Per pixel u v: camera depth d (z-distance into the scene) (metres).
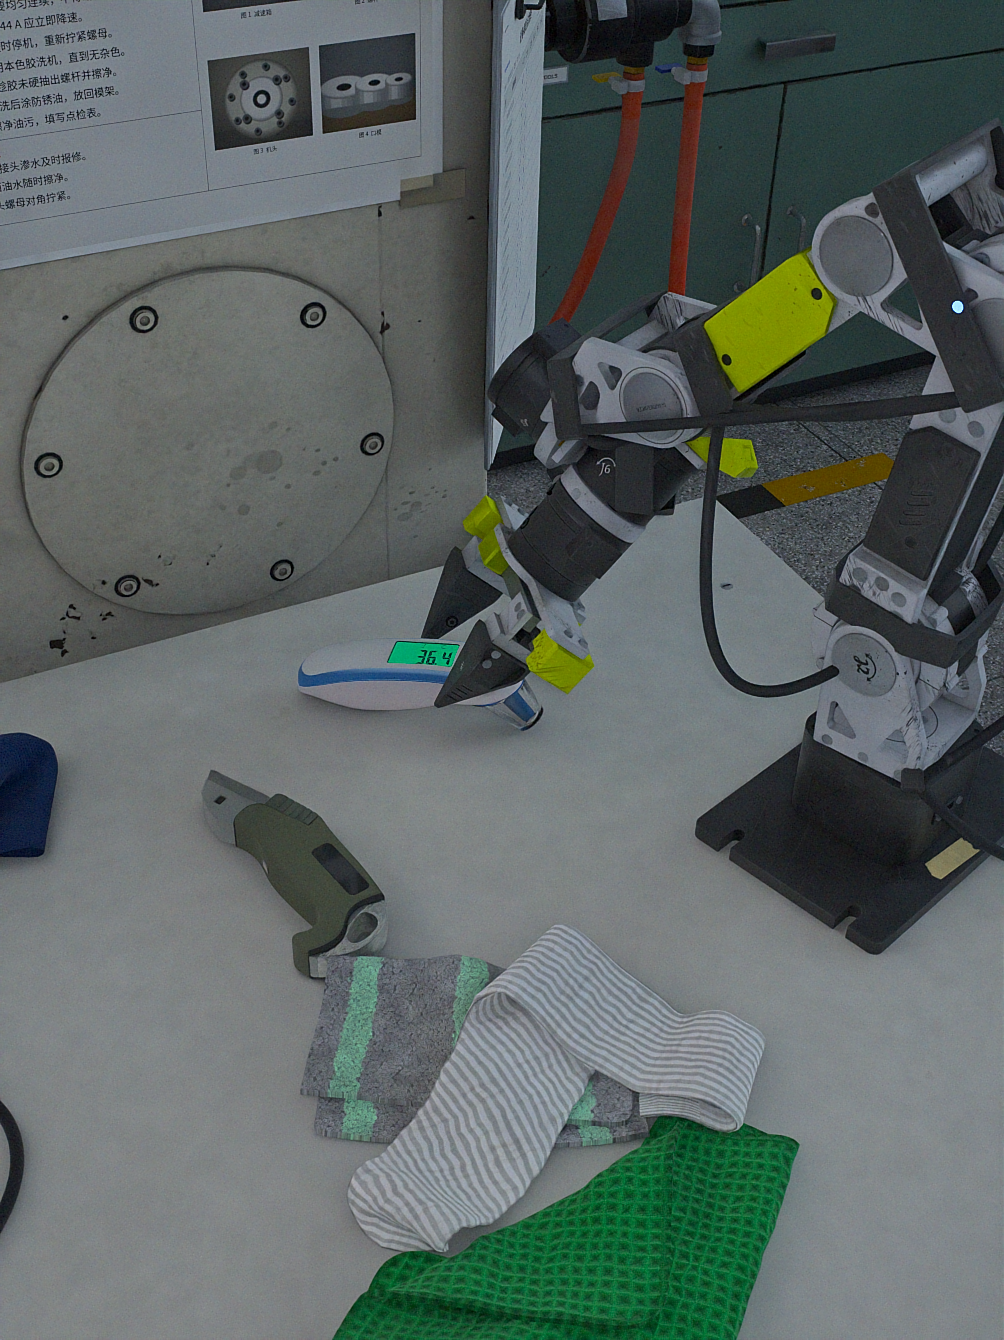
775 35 2.296
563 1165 0.748
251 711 0.998
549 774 0.958
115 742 0.973
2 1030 0.802
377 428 1.088
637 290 2.450
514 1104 0.752
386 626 1.068
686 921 0.869
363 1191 0.716
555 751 0.975
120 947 0.846
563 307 1.505
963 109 2.533
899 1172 0.749
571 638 0.890
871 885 0.880
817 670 1.041
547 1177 0.743
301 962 0.827
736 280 2.526
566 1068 0.773
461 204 1.025
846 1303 0.696
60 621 1.069
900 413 0.737
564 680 0.898
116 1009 0.814
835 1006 0.825
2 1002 0.816
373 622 1.072
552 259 2.348
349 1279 0.701
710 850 0.912
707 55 1.356
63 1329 0.679
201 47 0.892
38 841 0.892
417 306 1.054
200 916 0.864
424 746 0.976
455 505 1.165
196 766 0.957
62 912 0.864
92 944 0.847
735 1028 0.791
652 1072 0.775
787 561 2.408
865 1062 0.798
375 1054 0.784
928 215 0.688
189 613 1.106
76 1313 0.685
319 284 1.012
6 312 0.931
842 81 2.397
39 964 0.836
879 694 0.836
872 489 2.571
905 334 0.727
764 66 2.320
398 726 0.990
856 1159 0.754
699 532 1.164
